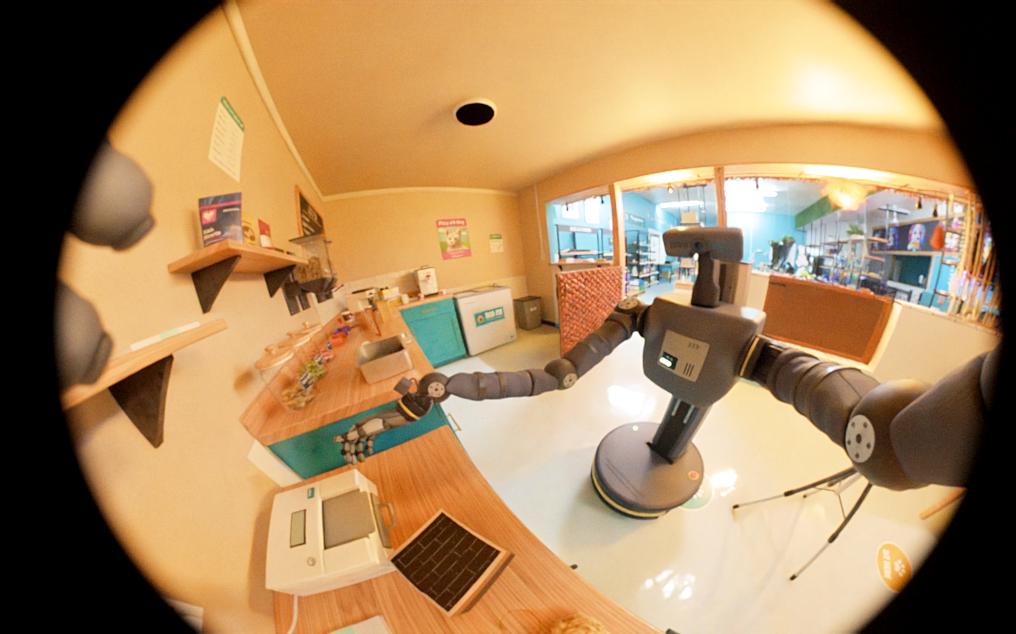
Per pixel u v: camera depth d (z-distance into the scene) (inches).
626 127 39.34
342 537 5.25
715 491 23.21
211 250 4.74
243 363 10.75
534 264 120.08
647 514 20.34
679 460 26.04
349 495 8.37
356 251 68.44
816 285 27.22
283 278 19.78
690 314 15.59
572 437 46.58
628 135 43.82
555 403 60.20
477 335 93.79
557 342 103.51
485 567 5.34
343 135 25.26
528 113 34.99
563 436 47.29
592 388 65.07
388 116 25.34
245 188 9.63
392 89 17.41
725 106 17.81
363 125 25.01
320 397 16.11
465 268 103.60
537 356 91.23
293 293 25.05
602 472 27.72
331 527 5.60
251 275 14.22
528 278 129.18
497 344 102.26
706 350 14.51
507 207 107.81
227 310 9.41
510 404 61.68
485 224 103.05
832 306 24.00
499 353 97.62
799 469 16.65
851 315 18.82
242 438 6.96
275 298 20.50
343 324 49.06
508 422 54.06
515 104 30.77
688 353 16.03
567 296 64.05
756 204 147.82
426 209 81.75
